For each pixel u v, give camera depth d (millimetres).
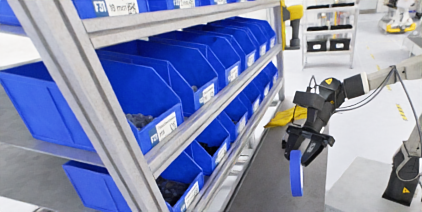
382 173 936
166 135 484
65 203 572
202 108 590
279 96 1505
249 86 1066
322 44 4673
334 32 4413
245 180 846
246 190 801
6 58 4128
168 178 656
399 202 798
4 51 4098
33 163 670
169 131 492
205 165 677
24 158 683
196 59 645
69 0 261
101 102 305
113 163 356
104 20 302
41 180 623
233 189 843
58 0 252
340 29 4439
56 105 399
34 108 415
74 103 299
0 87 621
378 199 823
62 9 257
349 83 635
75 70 272
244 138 838
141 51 665
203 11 524
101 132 319
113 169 358
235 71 797
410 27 7401
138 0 391
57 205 565
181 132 487
